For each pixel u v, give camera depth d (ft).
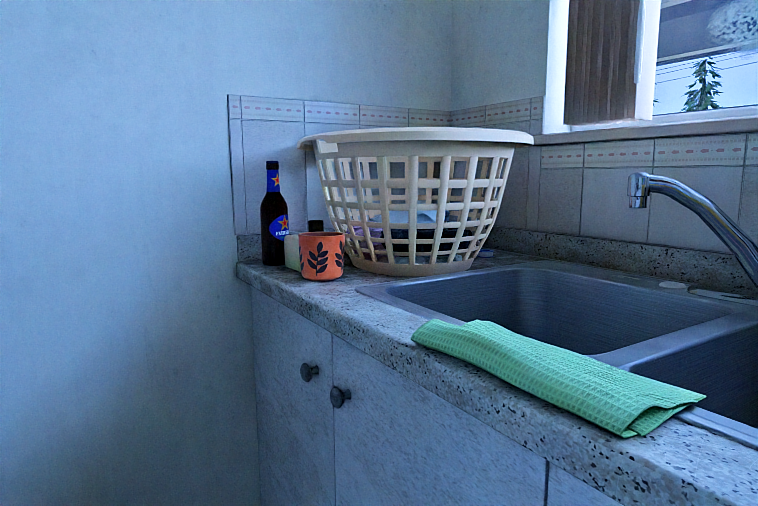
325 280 3.068
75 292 3.292
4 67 2.954
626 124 3.588
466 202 3.010
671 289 2.778
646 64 3.154
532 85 3.883
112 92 3.259
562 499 1.456
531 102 3.881
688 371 1.894
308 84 3.952
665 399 1.365
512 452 1.613
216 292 3.779
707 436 1.243
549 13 3.696
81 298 3.315
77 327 3.324
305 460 3.197
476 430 1.755
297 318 3.103
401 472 2.208
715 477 1.076
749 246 2.357
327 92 4.045
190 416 3.795
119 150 3.322
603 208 3.430
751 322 2.163
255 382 3.990
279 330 3.403
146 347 3.567
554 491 1.479
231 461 4.014
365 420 2.454
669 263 3.039
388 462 2.298
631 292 2.884
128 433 3.577
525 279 3.459
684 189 2.376
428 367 1.798
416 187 2.890
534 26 3.819
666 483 1.087
